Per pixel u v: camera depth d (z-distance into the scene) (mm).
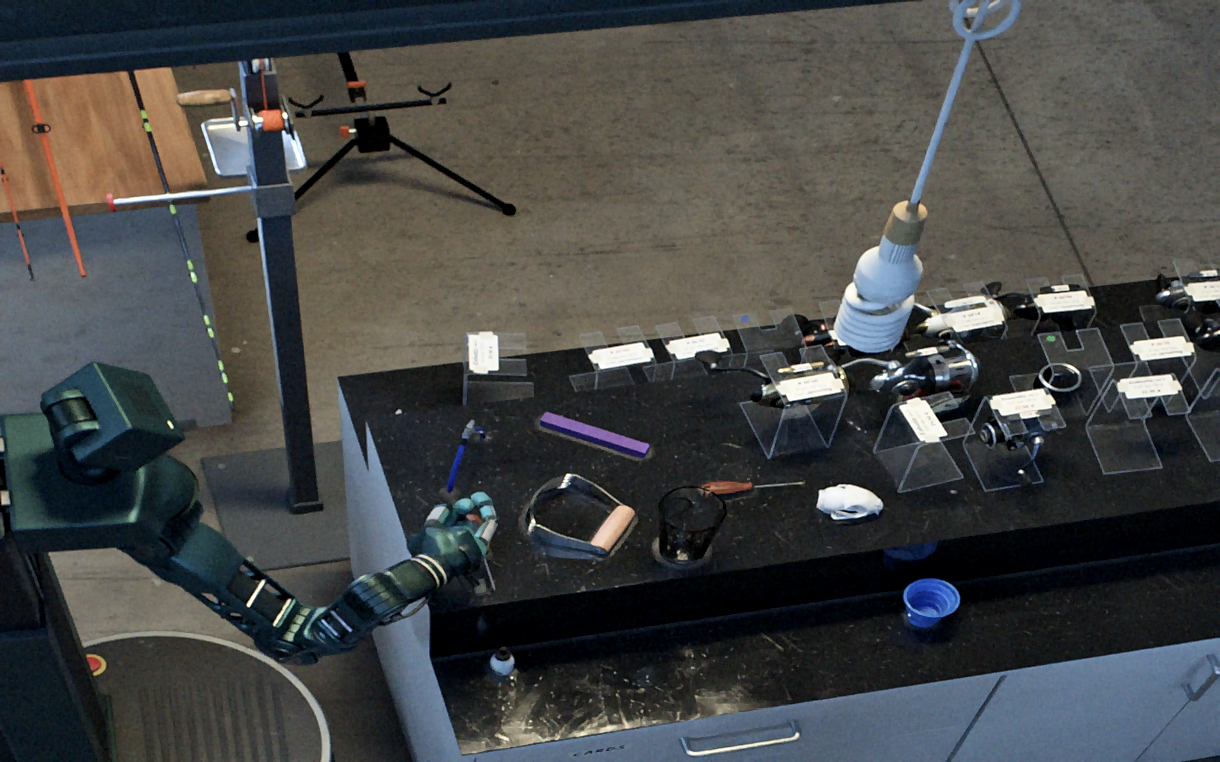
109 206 3482
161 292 4139
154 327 4245
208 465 4600
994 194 5156
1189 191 5236
